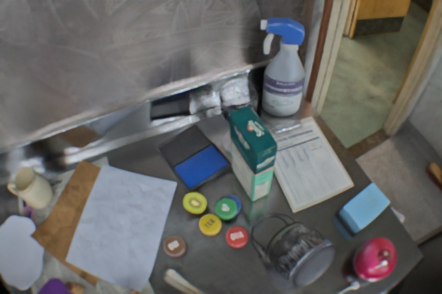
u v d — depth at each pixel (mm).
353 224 426
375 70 2224
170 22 477
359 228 411
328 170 541
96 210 465
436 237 496
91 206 470
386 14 2490
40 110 451
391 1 2368
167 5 451
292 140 600
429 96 1429
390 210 463
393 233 425
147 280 375
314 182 522
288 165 554
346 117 1833
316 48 654
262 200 503
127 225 451
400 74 2194
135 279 367
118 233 435
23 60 367
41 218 430
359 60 2323
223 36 551
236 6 515
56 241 395
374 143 1656
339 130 1751
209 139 610
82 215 451
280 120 649
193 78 592
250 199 505
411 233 1171
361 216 425
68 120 504
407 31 2814
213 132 624
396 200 1343
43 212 441
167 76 557
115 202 483
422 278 421
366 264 343
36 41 363
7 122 417
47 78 419
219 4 496
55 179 508
